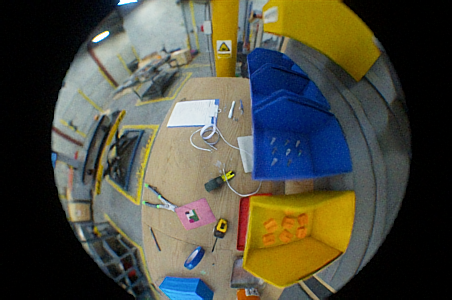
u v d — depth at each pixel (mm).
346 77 78
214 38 494
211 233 284
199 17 1608
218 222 286
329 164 150
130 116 1690
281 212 168
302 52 193
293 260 69
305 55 185
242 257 212
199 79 676
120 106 1967
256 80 263
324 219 114
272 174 205
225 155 422
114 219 633
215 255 235
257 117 212
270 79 249
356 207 52
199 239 267
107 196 801
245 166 391
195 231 283
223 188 366
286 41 277
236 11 254
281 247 120
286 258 80
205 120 490
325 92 160
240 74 2041
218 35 452
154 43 2281
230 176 375
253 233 151
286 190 351
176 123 483
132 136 1438
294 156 222
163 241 235
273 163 210
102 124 535
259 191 363
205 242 263
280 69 206
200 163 405
